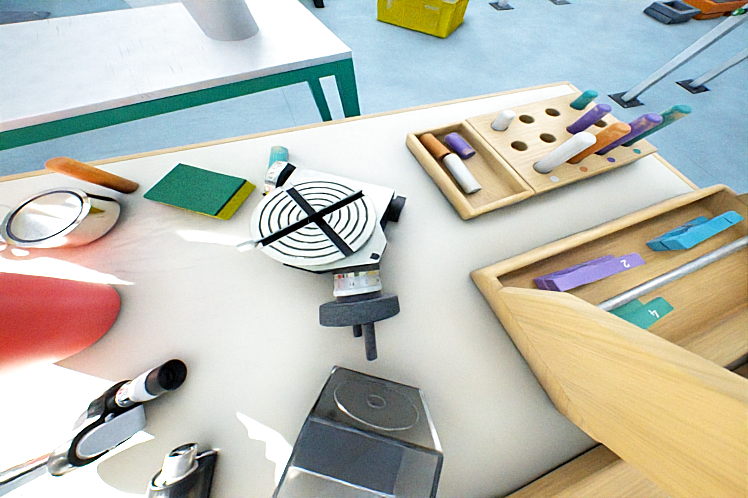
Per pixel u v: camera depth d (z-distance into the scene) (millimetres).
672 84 1688
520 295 159
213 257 233
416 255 246
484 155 296
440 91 1497
